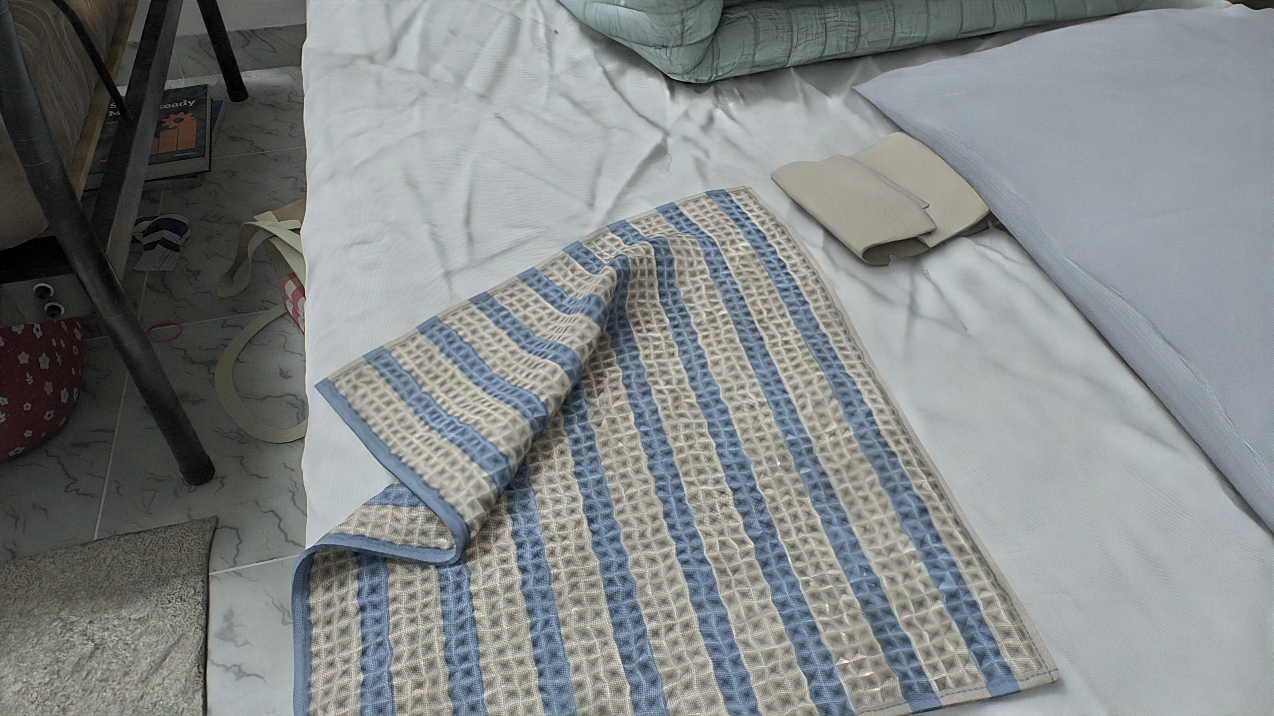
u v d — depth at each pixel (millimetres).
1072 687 428
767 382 561
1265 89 651
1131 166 601
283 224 1324
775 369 569
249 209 1568
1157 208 567
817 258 646
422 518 489
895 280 636
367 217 694
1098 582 466
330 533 469
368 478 521
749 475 511
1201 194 571
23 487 1156
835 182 667
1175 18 739
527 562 472
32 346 1128
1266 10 781
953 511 492
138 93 1187
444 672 430
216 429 1219
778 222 673
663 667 432
